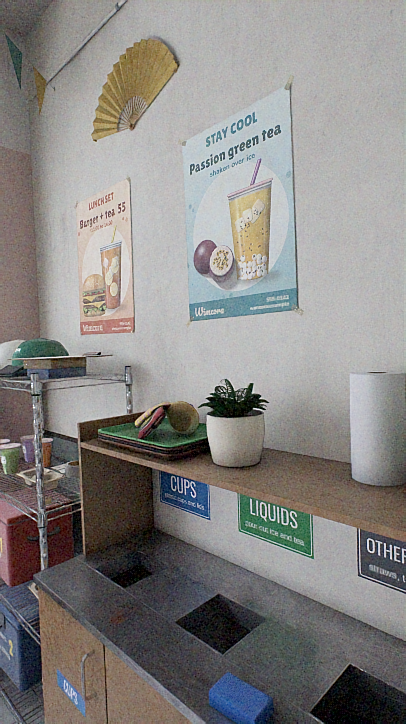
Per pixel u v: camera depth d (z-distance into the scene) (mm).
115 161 1678
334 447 1069
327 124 1037
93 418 1901
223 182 1280
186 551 1406
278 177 1141
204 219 1345
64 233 2002
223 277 1300
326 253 1056
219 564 1316
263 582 1208
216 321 1335
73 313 1981
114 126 1657
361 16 965
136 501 1541
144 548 1437
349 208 1008
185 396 1456
